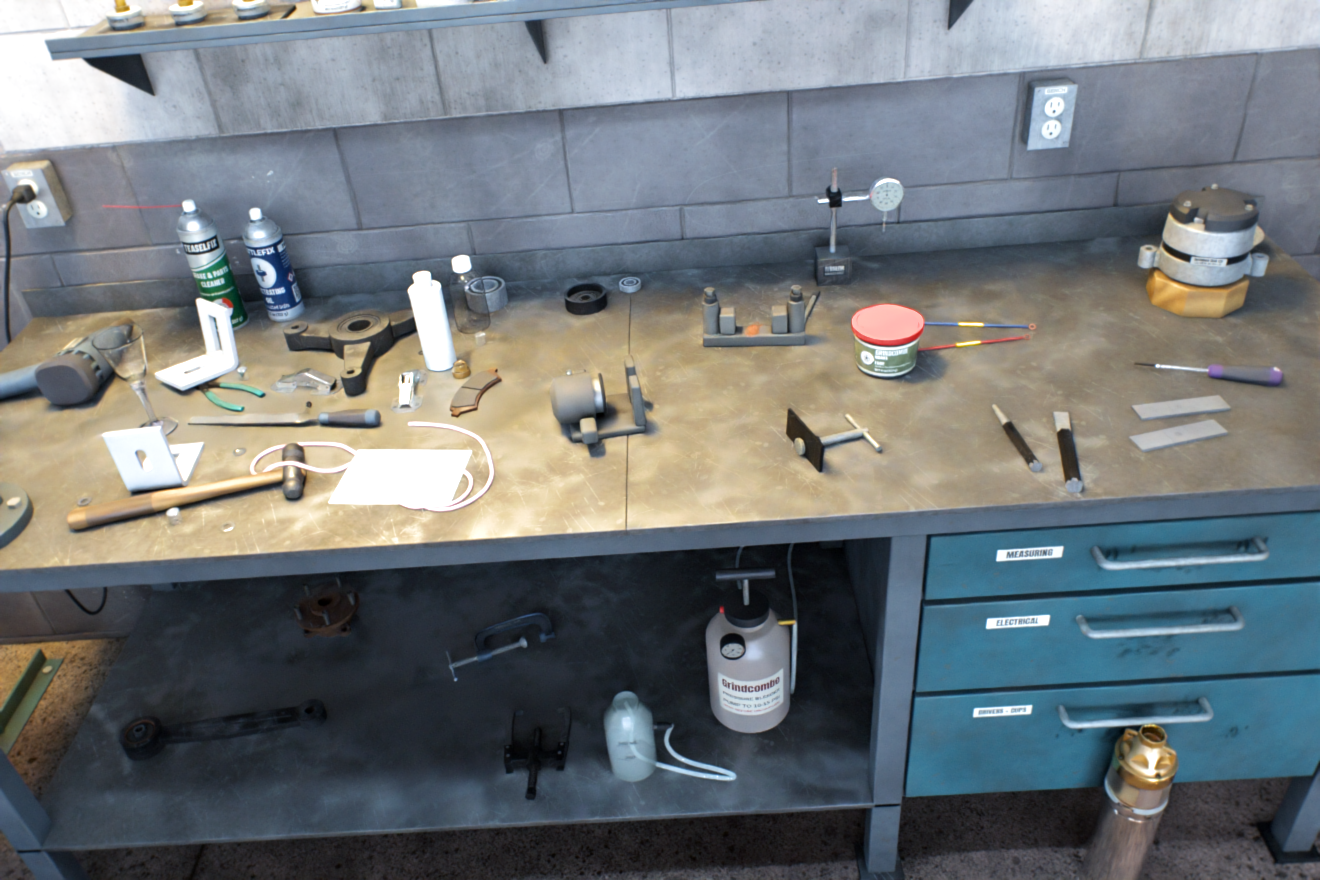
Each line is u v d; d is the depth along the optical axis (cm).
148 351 190.7
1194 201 167.5
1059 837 196.4
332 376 178.4
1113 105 184.4
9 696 240.4
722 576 179.3
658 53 178.7
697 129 186.4
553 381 156.6
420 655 216.6
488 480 150.5
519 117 185.1
